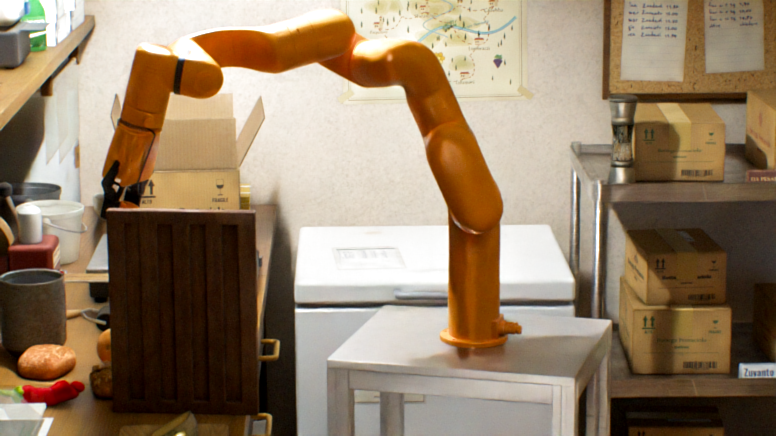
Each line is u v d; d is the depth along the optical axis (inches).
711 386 177.76
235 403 131.95
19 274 146.88
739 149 191.71
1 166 185.72
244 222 129.22
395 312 156.38
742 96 192.73
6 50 156.33
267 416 145.31
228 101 183.35
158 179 172.09
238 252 129.74
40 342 143.94
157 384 132.14
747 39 191.69
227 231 129.85
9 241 153.88
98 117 192.44
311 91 192.40
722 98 192.74
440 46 191.67
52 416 132.05
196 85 136.88
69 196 187.20
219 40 141.24
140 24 190.62
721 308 180.81
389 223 195.38
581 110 193.44
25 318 143.34
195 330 131.50
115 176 137.63
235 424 130.30
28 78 152.59
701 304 182.20
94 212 191.35
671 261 180.94
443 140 141.51
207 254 129.91
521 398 141.21
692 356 181.53
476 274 146.22
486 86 192.61
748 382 177.76
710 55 191.94
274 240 195.47
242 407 131.94
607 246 196.41
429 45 191.62
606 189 173.68
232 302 130.86
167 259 130.63
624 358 186.75
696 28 191.37
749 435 200.97
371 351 146.14
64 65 191.29
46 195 177.71
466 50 191.81
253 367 131.28
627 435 186.69
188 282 130.44
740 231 196.41
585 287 197.25
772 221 196.28
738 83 192.61
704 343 181.25
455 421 175.11
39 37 165.91
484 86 192.60
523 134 193.81
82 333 151.09
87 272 158.29
